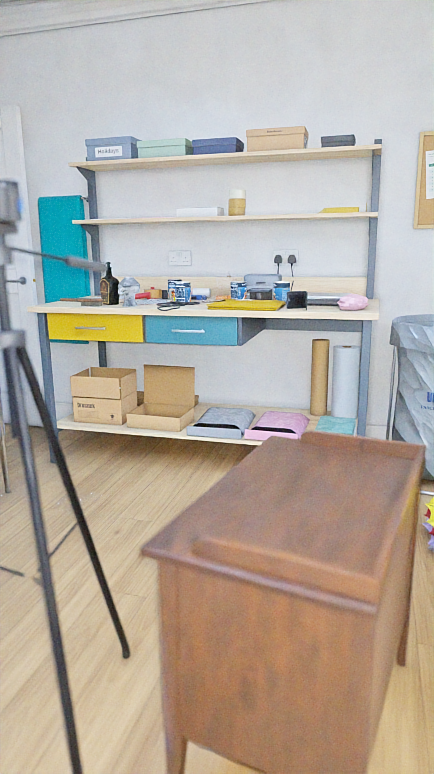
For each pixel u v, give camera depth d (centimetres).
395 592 120.9
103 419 314.0
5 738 138.2
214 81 310.9
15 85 343.2
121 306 286.9
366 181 301.8
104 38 321.8
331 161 304.2
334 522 113.2
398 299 311.7
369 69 288.8
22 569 211.1
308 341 331.1
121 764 130.8
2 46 339.5
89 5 315.1
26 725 141.9
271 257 325.4
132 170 335.7
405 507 110.9
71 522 247.0
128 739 137.5
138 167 325.9
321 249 316.6
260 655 100.9
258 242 325.4
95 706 147.5
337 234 312.3
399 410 281.1
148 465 310.8
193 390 317.1
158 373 322.3
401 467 140.8
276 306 263.0
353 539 106.6
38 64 336.1
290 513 117.3
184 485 284.0
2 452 272.9
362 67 289.4
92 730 140.2
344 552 102.1
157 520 247.9
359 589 88.4
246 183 319.3
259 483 132.3
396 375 321.8
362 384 257.3
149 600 191.6
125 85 324.9
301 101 301.2
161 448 336.9
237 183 320.7
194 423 313.9
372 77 289.3
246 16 298.7
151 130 326.9
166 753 117.2
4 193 102.9
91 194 339.7
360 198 304.6
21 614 185.1
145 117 326.1
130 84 323.9
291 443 158.9
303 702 99.0
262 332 337.5
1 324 112.5
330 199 309.0
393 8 279.5
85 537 142.2
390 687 152.7
